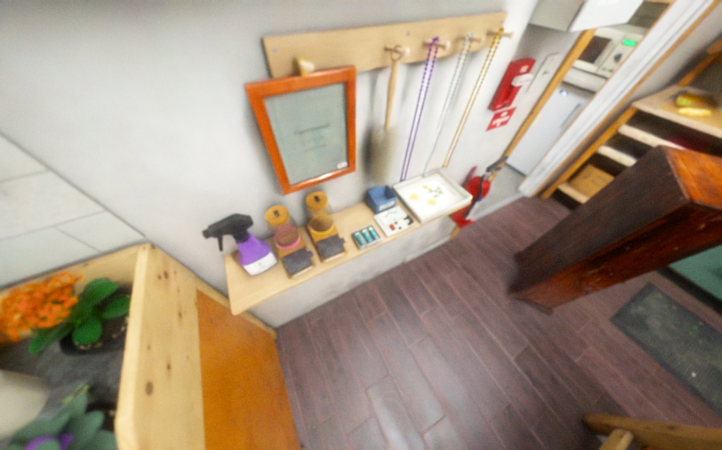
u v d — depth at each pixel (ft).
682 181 2.448
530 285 4.283
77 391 1.483
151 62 1.030
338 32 1.252
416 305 4.691
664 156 2.763
